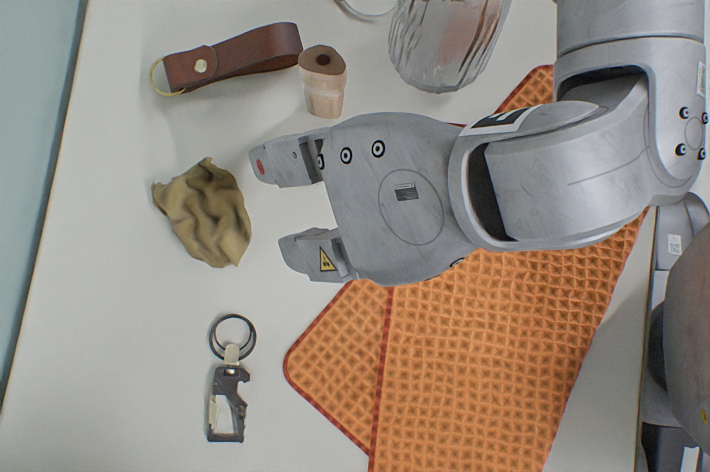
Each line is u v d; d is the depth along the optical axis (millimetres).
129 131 634
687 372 567
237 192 610
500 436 590
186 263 618
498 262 612
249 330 611
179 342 609
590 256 607
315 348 606
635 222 608
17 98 580
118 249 620
